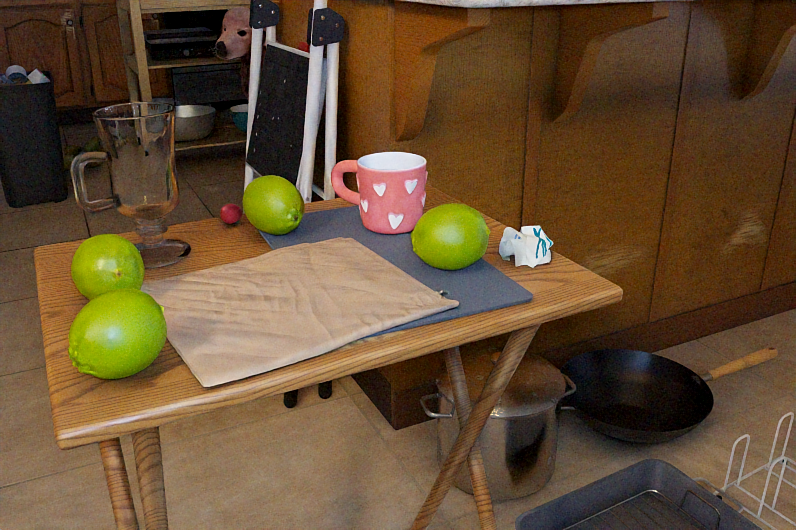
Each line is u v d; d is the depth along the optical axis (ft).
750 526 3.923
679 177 5.501
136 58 9.840
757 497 4.426
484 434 4.259
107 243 1.981
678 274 5.891
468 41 4.314
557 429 4.477
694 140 5.433
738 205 5.921
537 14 4.436
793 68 5.640
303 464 4.779
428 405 5.154
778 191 6.089
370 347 1.844
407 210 2.496
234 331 1.897
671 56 5.045
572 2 3.337
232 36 9.533
